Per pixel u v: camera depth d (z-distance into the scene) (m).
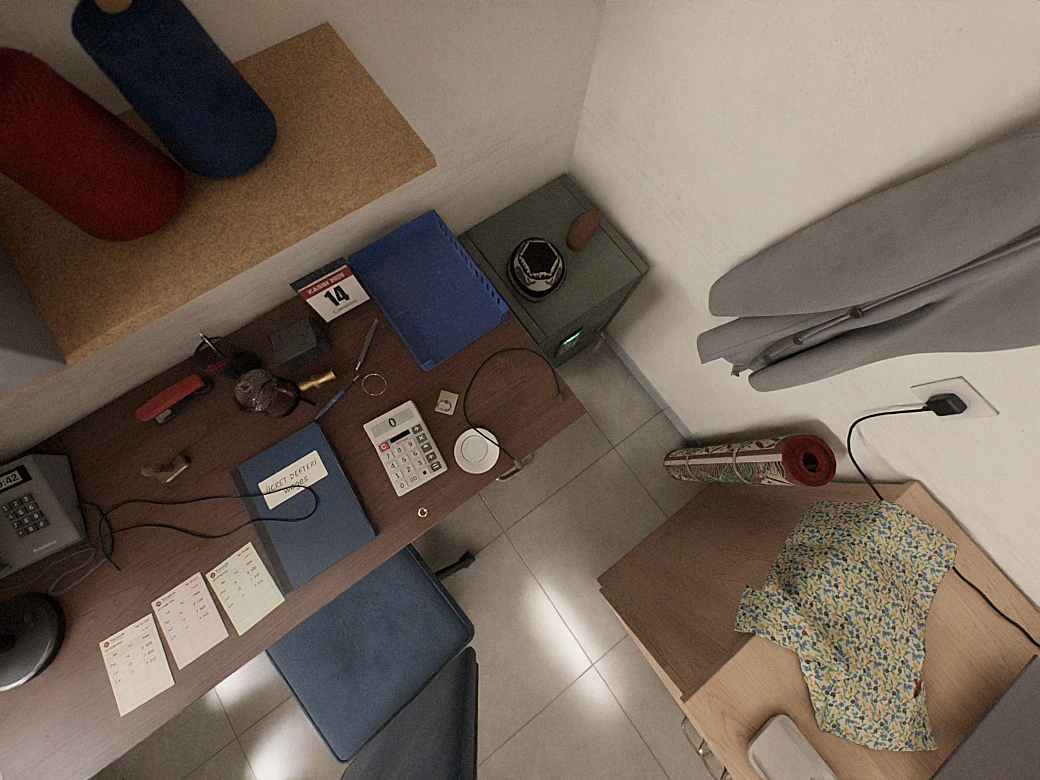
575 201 1.181
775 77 0.621
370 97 0.502
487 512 1.529
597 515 1.539
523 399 0.885
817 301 0.571
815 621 0.734
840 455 0.970
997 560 0.781
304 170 0.470
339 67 0.513
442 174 0.912
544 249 1.002
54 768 0.687
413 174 0.486
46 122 0.318
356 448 0.845
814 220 0.698
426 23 0.617
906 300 0.495
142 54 0.330
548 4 0.718
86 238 0.438
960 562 0.778
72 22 0.330
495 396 0.885
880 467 0.889
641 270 1.127
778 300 0.656
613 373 1.692
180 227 0.445
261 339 0.902
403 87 0.681
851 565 0.757
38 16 0.391
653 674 1.405
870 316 0.543
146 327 0.767
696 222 0.925
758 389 0.831
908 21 0.472
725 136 0.745
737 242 0.861
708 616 0.882
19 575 0.762
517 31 0.725
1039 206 0.353
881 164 0.573
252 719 1.332
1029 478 0.648
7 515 0.742
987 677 0.727
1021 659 0.736
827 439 0.976
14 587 0.747
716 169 0.801
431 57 0.667
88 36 0.324
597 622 1.442
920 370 0.694
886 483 0.901
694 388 1.359
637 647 1.425
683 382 1.397
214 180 0.462
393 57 0.630
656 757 1.341
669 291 1.163
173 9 0.338
